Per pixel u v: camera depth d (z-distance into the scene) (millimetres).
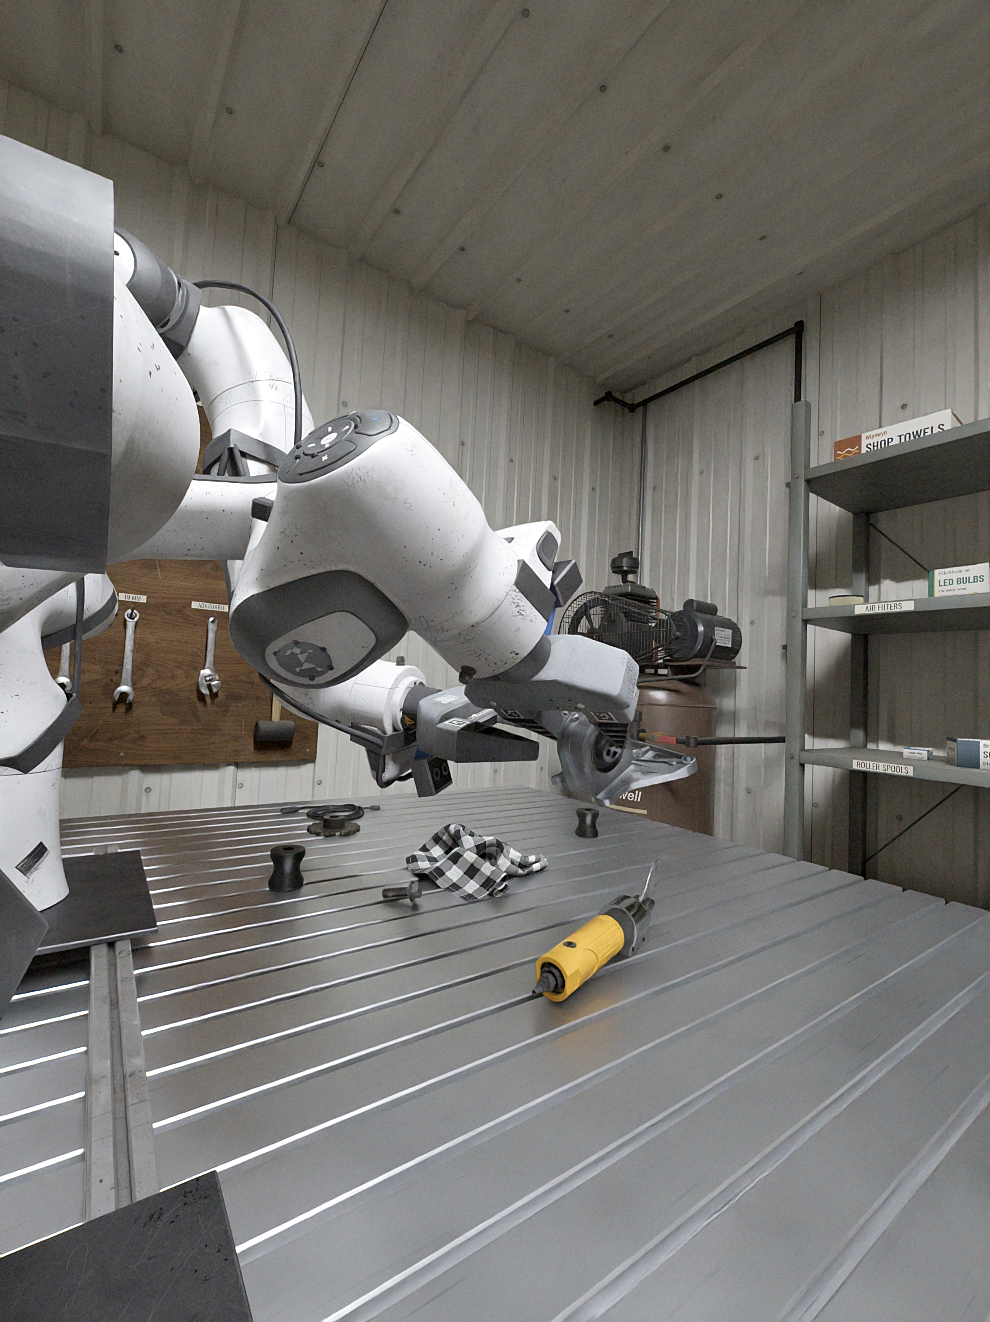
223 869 837
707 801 1784
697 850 1068
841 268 1798
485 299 1996
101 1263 237
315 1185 319
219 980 530
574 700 421
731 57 1221
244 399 595
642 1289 272
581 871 907
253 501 334
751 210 1600
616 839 1120
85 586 639
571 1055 445
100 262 122
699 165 1473
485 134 1420
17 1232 284
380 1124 366
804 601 1469
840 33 1170
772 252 1748
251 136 1455
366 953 596
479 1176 330
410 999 521
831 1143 368
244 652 344
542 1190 324
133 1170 289
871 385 1764
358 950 609
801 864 1008
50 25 1225
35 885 576
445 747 514
